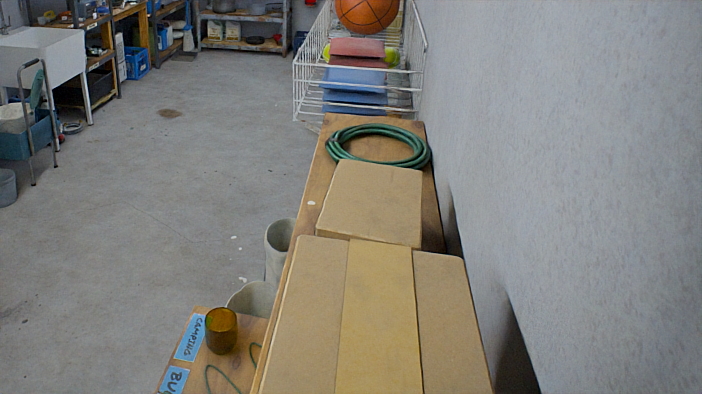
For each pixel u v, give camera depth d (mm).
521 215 365
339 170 639
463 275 363
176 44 6370
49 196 3310
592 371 245
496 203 433
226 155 3856
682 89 193
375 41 1372
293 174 3595
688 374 179
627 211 224
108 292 2506
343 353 299
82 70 4105
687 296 182
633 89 228
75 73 4008
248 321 1267
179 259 2740
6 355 2159
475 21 586
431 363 294
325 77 1200
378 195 586
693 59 188
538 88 352
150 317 2358
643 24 224
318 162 839
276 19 6064
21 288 2528
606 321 235
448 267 371
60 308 2406
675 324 187
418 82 1178
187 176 3562
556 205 303
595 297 247
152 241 2883
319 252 386
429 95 953
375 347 303
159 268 2672
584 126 274
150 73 5646
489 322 423
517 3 421
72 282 2569
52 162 3737
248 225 3031
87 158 3798
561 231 292
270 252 2246
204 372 1126
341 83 1102
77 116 4528
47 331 2278
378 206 565
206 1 6660
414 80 1282
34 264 2694
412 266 370
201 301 2454
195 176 3563
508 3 449
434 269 369
